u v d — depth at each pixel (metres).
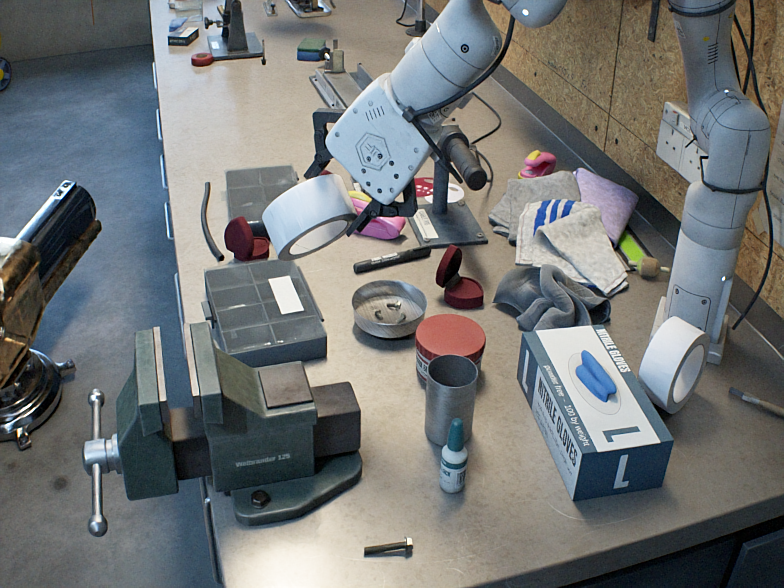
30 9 5.103
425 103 0.853
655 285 1.342
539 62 1.834
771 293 1.177
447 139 1.356
